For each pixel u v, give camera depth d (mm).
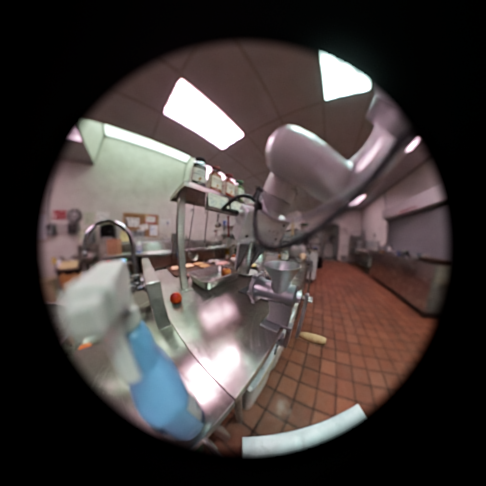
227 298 486
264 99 689
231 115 926
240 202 734
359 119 565
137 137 1292
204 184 517
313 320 1222
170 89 439
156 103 533
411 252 1034
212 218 3920
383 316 819
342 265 4001
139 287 319
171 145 1289
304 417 230
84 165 719
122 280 55
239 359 186
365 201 2919
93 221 1116
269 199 196
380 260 1794
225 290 570
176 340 216
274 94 613
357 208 3875
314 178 105
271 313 308
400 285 992
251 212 201
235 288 599
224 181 665
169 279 655
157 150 1931
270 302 310
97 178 1016
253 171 2427
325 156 84
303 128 1027
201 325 295
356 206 3666
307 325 1150
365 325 829
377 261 1934
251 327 300
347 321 1016
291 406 319
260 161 2009
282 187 176
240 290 566
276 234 275
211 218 3882
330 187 104
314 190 122
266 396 416
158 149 1909
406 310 675
